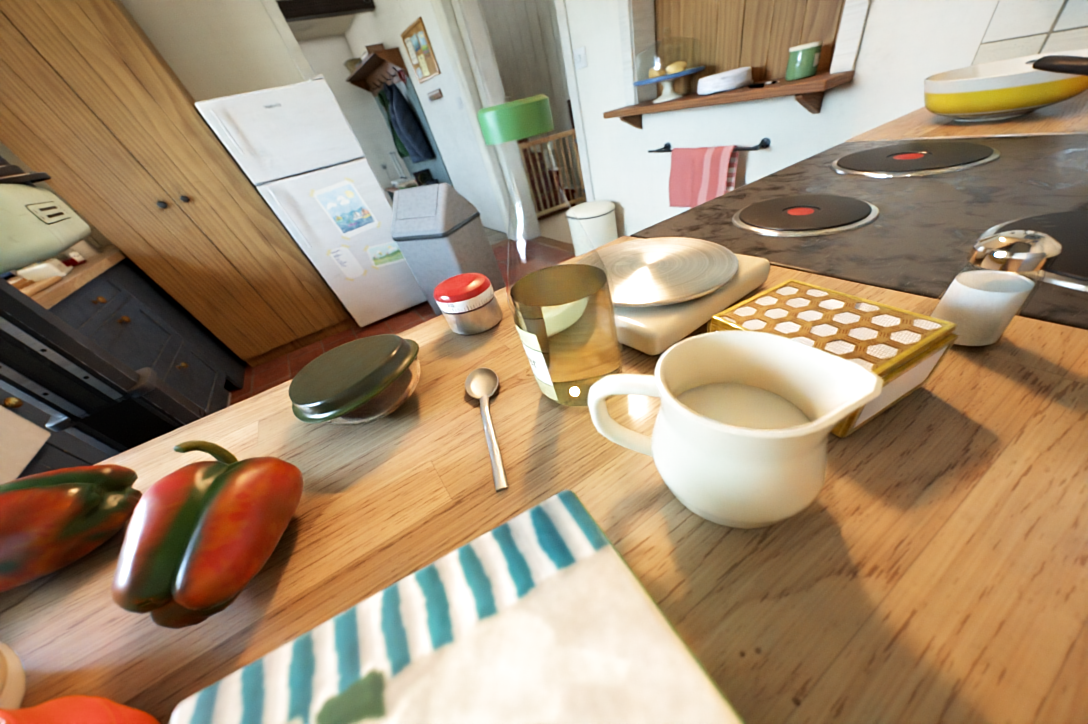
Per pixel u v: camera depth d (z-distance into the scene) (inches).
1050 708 4.80
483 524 8.52
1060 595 5.64
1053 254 7.99
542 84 137.27
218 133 64.04
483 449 10.40
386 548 8.51
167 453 13.24
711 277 12.38
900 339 8.02
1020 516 6.57
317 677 4.55
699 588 6.65
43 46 53.79
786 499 6.13
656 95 66.24
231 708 4.47
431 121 139.49
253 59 78.26
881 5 36.92
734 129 54.52
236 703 4.50
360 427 12.28
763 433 5.10
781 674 5.54
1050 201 15.53
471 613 4.80
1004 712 4.84
